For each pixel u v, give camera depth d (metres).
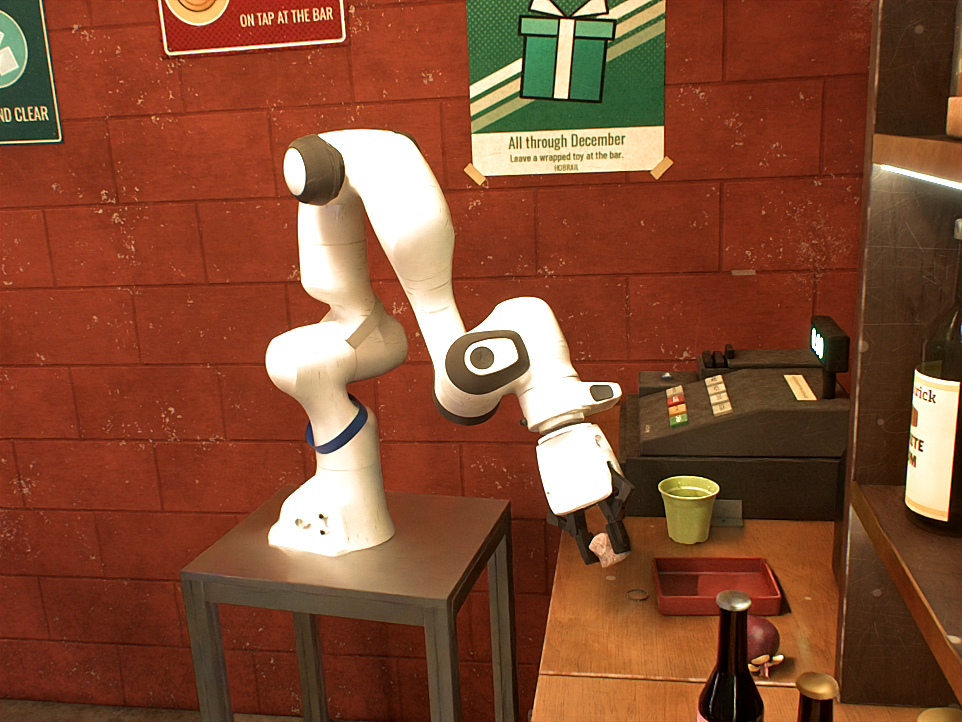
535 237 2.164
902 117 0.909
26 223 2.368
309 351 1.520
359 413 1.591
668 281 2.141
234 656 2.617
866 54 1.949
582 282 2.174
